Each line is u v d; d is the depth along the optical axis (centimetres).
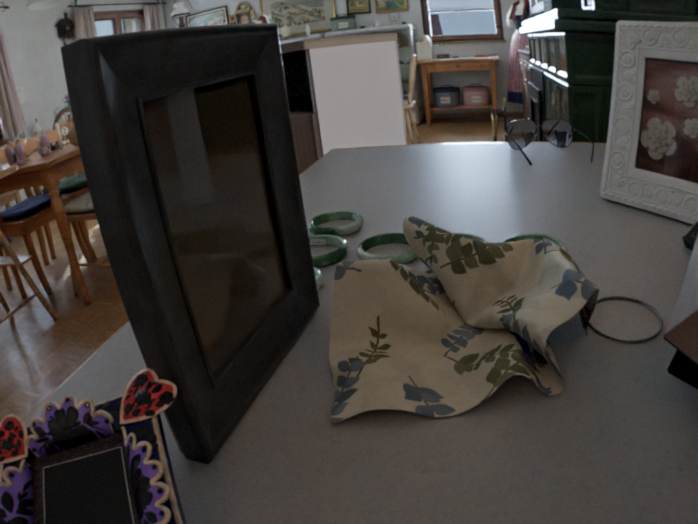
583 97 109.9
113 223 21.1
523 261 37.5
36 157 218.6
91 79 18.1
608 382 29.4
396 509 23.3
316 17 569.6
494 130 221.3
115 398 23.5
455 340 36.3
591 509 20.8
